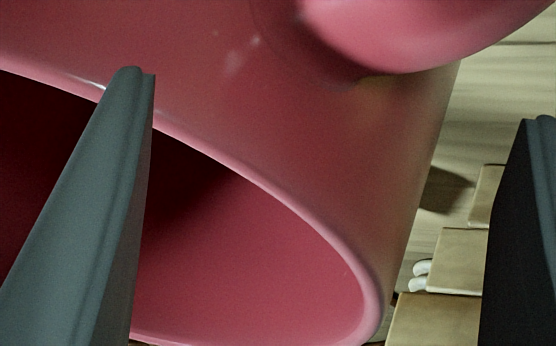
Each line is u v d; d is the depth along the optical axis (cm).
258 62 12.1
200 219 19.0
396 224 13.8
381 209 13.3
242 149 11.8
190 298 18.4
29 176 18.9
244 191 19.0
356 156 12.8
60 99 19.5
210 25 11.9
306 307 17.0
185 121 11.5
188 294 18.4
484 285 10.6
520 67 27.1
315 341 16.4
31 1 11.6
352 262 13.1
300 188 12.2
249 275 18.1
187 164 19.5
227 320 17.9
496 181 30.9
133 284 10.2
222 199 19.1
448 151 31.5
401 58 11.6
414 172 14.2
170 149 19.6
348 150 12.7
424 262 37.9
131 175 8.8
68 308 7.9
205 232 18.8
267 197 18.7
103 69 11.4
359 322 14.9
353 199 12.8
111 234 8.4
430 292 30.4
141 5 11.7
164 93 11.5
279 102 12.1
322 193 12.4
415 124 14.0
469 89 28.5
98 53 11.4
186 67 11.7
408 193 14.1
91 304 8.0
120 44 11.5
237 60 12.0
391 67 11.8
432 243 36.9
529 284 9.1
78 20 11.5
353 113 12.8
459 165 32.0
